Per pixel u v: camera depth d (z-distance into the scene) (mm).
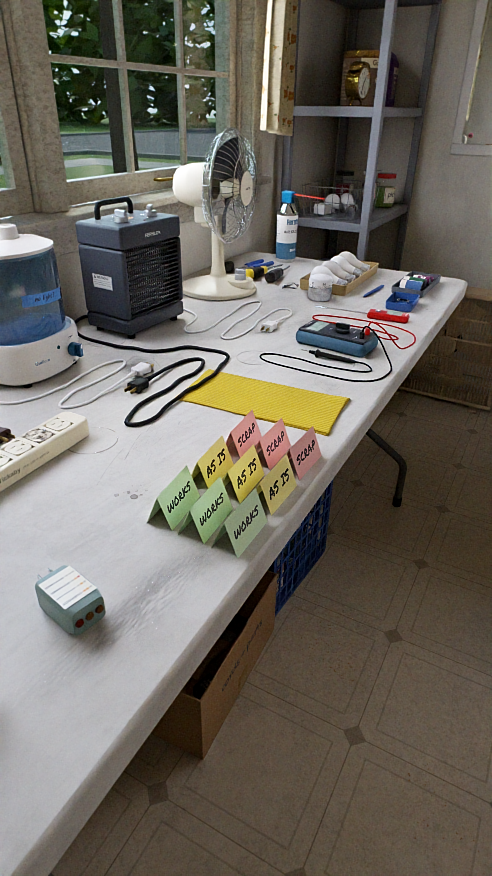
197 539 656
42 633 536
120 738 449
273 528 674
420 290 1506
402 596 1560
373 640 1430
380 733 1217
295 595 1558
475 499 1953
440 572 1643
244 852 1020
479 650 1407
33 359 972
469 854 1021
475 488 2010
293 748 1186
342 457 848
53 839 391
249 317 1350
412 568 1656
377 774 1142
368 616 1497
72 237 1260
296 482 758
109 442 842
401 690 1308
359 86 1857
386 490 1993
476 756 1176
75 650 520
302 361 1120
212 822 1062
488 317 2499
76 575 556
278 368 1088
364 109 1818
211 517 666
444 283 1636
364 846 1030
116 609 563
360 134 2420
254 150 1860
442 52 2152
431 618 1494
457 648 1412
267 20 1622
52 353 1000
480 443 2282
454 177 2320
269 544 652
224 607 572
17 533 661
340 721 1240
